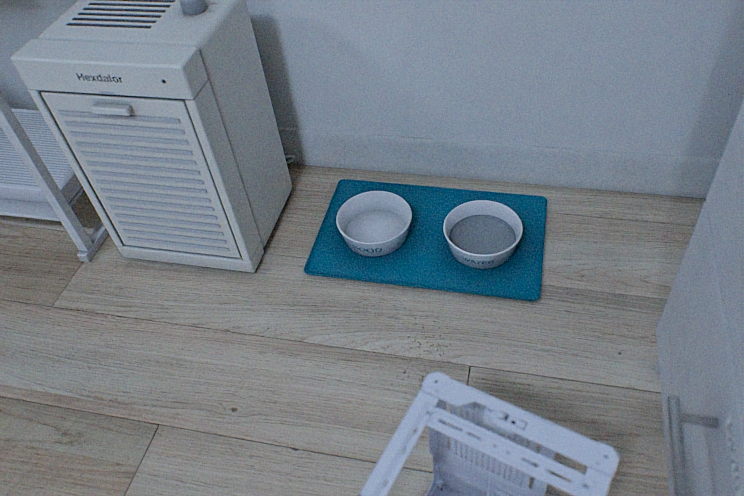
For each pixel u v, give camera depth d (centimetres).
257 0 113.5
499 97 117.5
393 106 123.9
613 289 109.9
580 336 103.9
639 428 92.6
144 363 106.8
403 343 105.6
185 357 107.0
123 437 97.8
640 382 97.5
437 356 103.4
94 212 133.9
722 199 67.9
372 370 102.5
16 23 128.7
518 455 62.0
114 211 113.2
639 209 122.4
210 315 112.7
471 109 120.6
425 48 113.4
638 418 93.6
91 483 93.1
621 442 91.4
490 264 113.3
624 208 122.9
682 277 81.2
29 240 129.5
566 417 94.6
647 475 87.9
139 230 115.7
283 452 94.2
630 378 98.1
